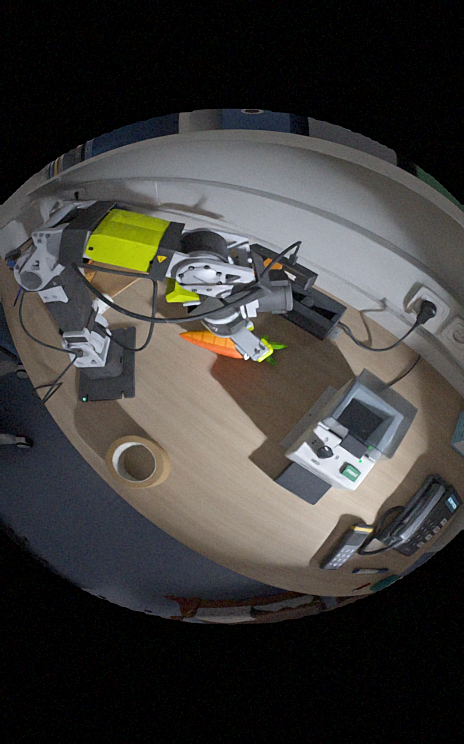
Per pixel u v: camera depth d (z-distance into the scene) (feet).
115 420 1.510
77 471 3.477
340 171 0.953
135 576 2.458
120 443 1.292
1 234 2.051
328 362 1.694
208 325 1.287
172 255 0.716
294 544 1.130
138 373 1.661
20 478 3.203
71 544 2.636
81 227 0.532
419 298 1.248
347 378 1.639
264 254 1.237
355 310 1.913
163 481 1.341
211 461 1.406
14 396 4.069
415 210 0.842
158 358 1.711
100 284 2.059
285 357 1.712
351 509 1.223
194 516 1.240
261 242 2.017
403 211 0.930
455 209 0.189
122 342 1.738
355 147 0.249
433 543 0.816
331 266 1.816
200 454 1.425
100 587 1.922
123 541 2.902
